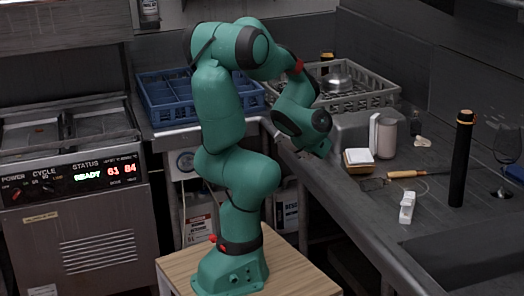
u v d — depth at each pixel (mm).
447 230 1704
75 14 2141
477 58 2194
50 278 2535
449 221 1748
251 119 2512
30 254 2465
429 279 1503
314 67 2900
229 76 1400
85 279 2589
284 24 3143
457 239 1730
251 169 1481
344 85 2763
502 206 1808
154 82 2807
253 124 2521
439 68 2377
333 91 2768
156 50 2984
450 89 2330
